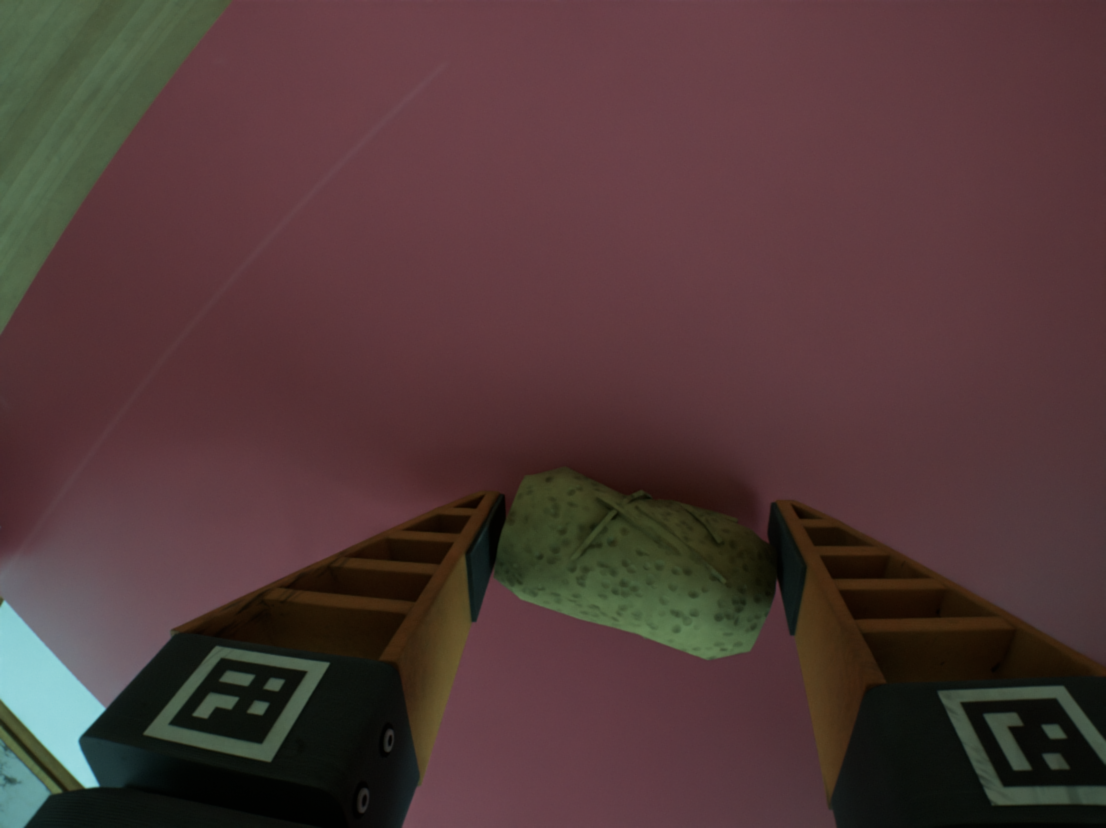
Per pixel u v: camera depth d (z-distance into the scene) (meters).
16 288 1.110
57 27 1.145
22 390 0.176
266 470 0.166
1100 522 0.143
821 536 0.130
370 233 0.167
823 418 0.152
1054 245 0.148
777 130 0.158
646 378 0.157
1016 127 0.151
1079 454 0.144
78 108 1.122
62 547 0.172
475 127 0.166
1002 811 0.058
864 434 0.151
